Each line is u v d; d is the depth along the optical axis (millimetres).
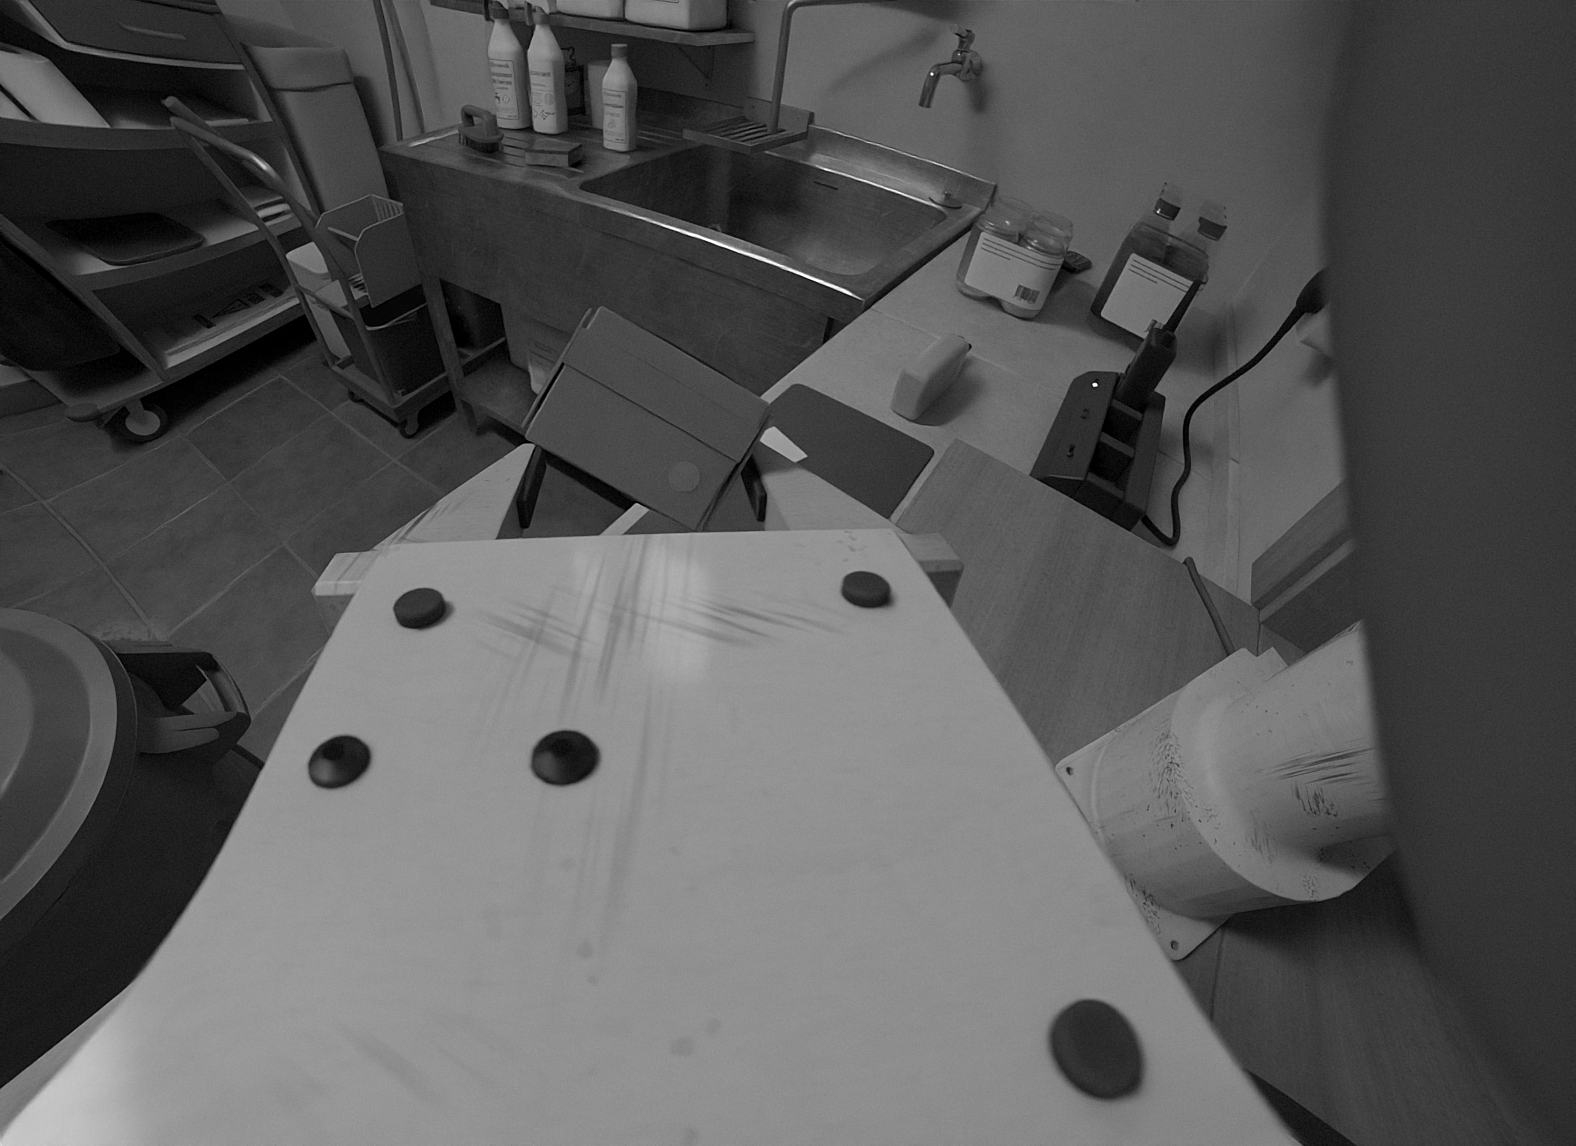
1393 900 291
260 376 1917
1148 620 401
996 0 825
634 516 500
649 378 128
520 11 1074
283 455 1687
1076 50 815
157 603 1323
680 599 71
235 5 1640
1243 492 562
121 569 1369
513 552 77
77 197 1549
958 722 58
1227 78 745
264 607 1365
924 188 1118
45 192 1513
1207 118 783
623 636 65
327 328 1840
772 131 1048
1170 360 544
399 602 64
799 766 52
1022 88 896
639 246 918
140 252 1476
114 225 1555
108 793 472
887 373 666
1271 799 217
